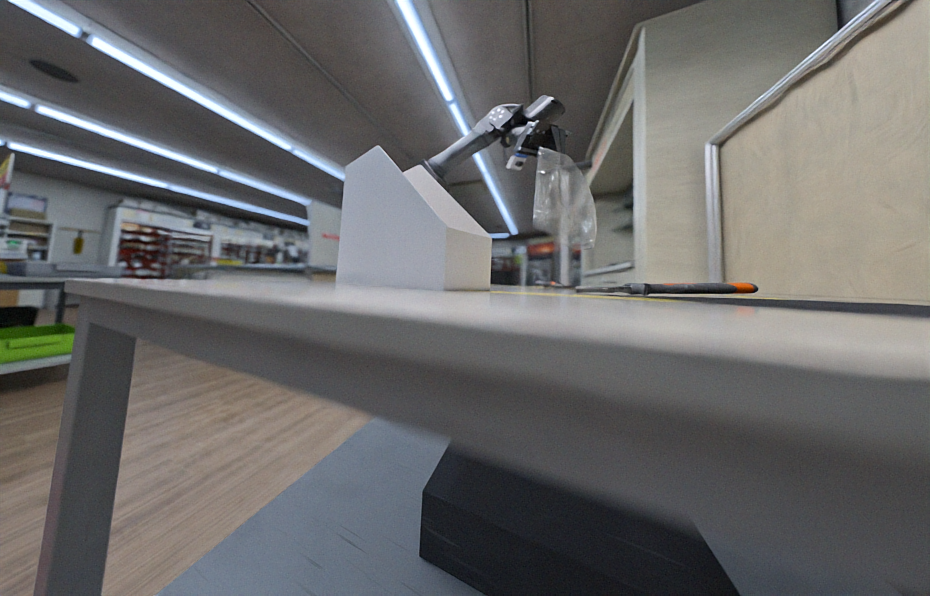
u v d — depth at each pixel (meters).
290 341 0.124
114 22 1.305
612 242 2.128
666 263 0.870
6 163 1.291
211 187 3.779
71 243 3.729
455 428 0.085
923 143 0.377
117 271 1.356
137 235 4.212
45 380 1.285
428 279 0.303
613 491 0.065
